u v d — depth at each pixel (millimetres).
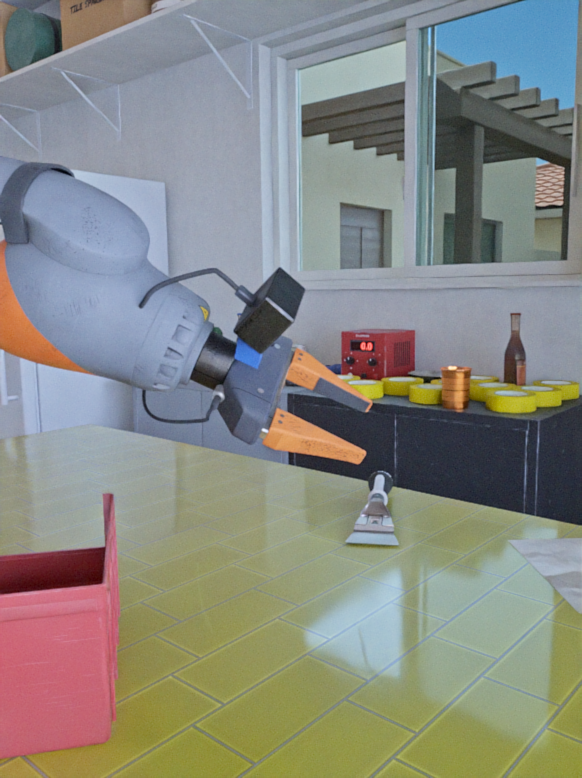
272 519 1005
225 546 901
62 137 3398
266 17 2343
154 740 512
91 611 488
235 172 2683
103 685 500
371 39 2366
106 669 500
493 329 2081
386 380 1992
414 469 1790
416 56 2214
